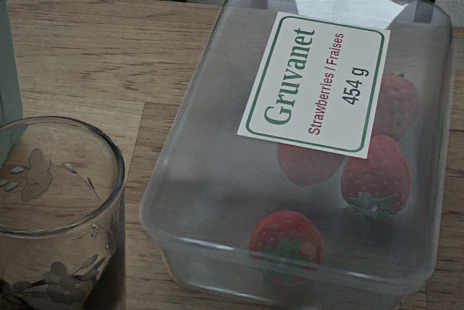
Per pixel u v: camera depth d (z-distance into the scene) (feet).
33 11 1.906
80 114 1.696
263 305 1.415
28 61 1.794
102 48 1.831
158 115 1.702
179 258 1.472
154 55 1.822
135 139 1.656
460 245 1.514
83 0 1.939
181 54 1.828
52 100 1.719
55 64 1.791
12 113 1.570
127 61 1.806
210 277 1.448
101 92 1.740
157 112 1.708
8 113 1.551
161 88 1.755
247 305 1.414
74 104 1.714
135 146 1.644
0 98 1.510
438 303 1.431
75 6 1.923
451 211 1.566
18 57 1.801
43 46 1.828
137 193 1.566
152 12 1.920
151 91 1.748
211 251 1.485
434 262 1.487
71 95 1.731
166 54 1.826
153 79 1.772
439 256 1.496
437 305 1.428
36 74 1.769
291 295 1.430
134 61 1.807
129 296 1.417
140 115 1.700
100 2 1.937
